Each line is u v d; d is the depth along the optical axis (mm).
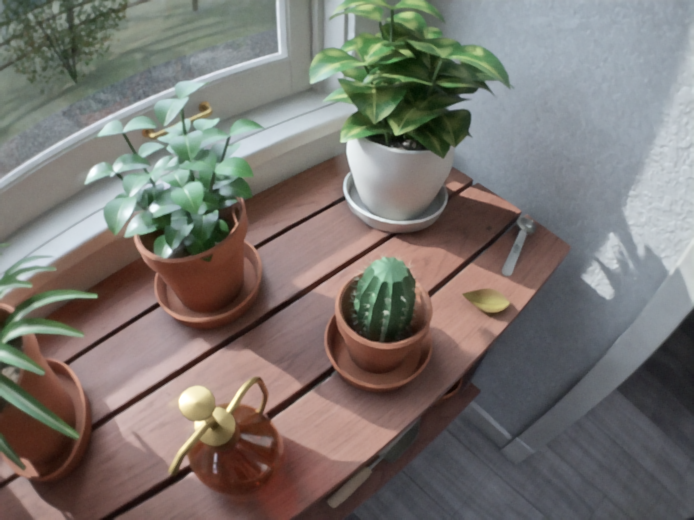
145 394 357
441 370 380
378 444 329
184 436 325
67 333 237
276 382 369
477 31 512
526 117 532
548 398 774
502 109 559
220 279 378
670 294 429
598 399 629
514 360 817
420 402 357
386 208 495
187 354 385
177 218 326
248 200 548
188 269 338
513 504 884
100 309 416
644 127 381
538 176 568
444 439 1037
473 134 631
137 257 493
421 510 896
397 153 421
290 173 607
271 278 456
